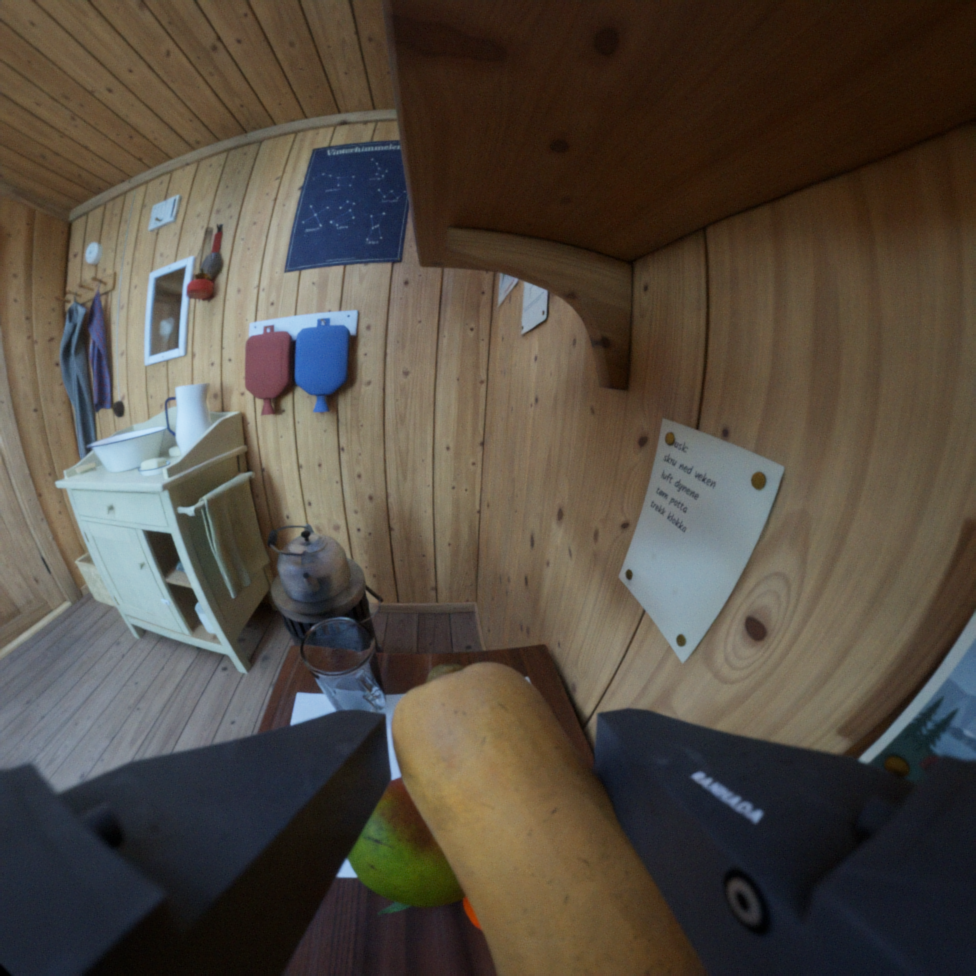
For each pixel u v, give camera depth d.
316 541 0.603
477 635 1.149
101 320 0.440
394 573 1.181
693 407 0.168
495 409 0.868
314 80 0.288
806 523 0.087
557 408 0.397
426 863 0.066
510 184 0.117
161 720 0.366
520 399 0.583
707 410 0.152
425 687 0.067
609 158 0.082
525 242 0.182
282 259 0.699
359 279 0.797
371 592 0.797
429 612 1.248
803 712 0.062
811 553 0.082
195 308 0.660
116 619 0.576
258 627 0.943
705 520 0.151
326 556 0.585
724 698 0.113
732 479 0.131
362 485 1.031
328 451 0.968
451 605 1.254
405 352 0.915
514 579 0.636
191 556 0.563
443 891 0.057
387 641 1.055
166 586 0.560
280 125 0.425
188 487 0.580
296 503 1.000
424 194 0.126
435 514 1.124
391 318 0.871
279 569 0.542
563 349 0.368
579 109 0.054
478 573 1.210
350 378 0.905
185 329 0.655
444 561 1.191
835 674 0.055
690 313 0.156
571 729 0.253
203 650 0.713
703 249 0.130
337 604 0.568
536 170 0.101
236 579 0.707
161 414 0.716
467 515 1.143
